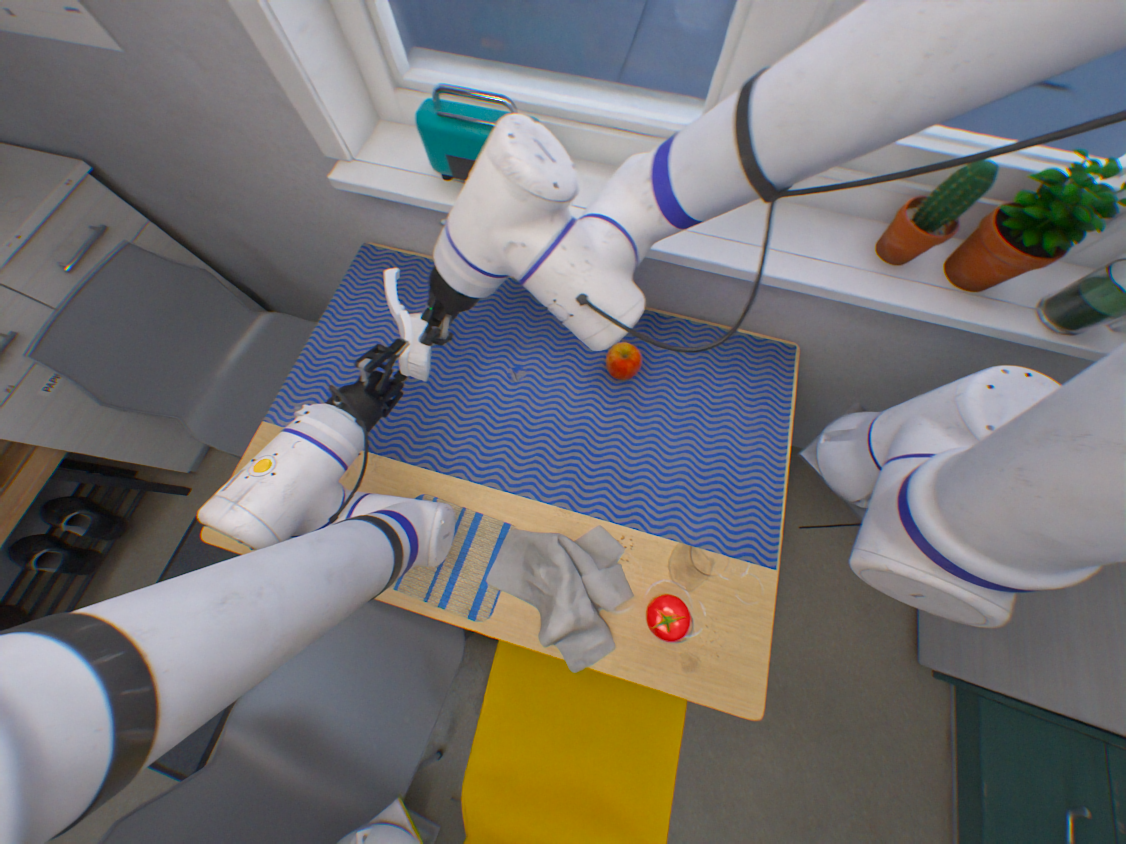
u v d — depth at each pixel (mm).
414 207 797
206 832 683
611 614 661
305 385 799
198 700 209
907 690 1251
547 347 827
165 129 779
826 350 859
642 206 433
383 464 746
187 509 1441
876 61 244
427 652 884
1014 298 619
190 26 563
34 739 146
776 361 817
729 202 379
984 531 346
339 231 949
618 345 753
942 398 518
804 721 1225
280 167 793
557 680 874
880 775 1178
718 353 823
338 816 771
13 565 1244
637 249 457
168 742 199
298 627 285
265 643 254
